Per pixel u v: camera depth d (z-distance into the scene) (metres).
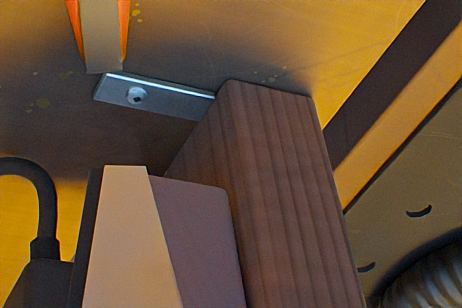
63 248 0.454
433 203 0.502
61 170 0.410
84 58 0.341
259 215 0.338
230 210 0.347
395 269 0.549
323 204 0.356
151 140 0.402
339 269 0.339
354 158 0.471
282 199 0.348
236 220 0.347
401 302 0.531
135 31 0.354
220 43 0.364
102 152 0.404
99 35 0.326
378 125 0.454
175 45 0.362
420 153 0.468
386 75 0.452
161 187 0.337
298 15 0.359
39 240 0.349
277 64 0.377
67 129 0.390
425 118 0.453
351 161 0.472
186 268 0.320
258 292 0.323
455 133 0.459
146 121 0.393
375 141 0.462
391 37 0.374
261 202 0.343
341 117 0.481
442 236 0.528
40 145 0.395
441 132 0.457
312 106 0.389
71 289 0.113
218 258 0.329
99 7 0.316
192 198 0.340
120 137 0.398
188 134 0.403
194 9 0.350
